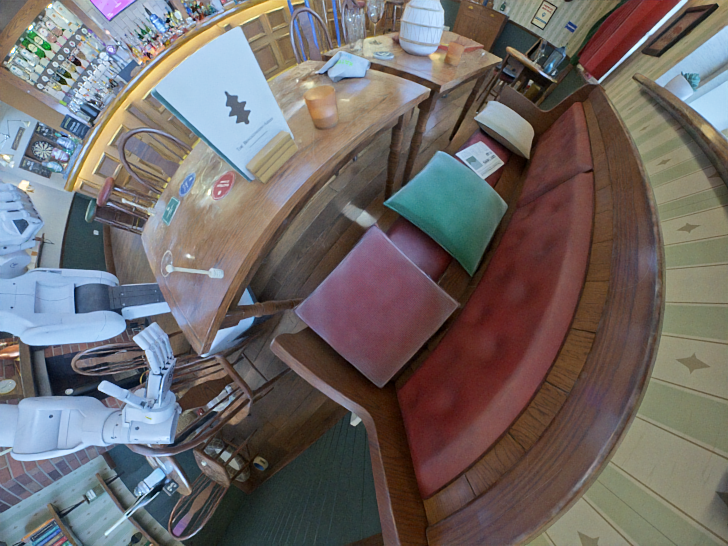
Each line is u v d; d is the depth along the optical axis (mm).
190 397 289
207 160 256
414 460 182
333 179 1021
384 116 259
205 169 254
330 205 1007
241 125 141
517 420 131
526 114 457
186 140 808
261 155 199
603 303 105
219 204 246
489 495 77
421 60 286
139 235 1009
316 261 985
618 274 89
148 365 493
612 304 88
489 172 541
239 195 247
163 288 235
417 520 93
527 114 453
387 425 287
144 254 992
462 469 128
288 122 259
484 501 74
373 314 384
